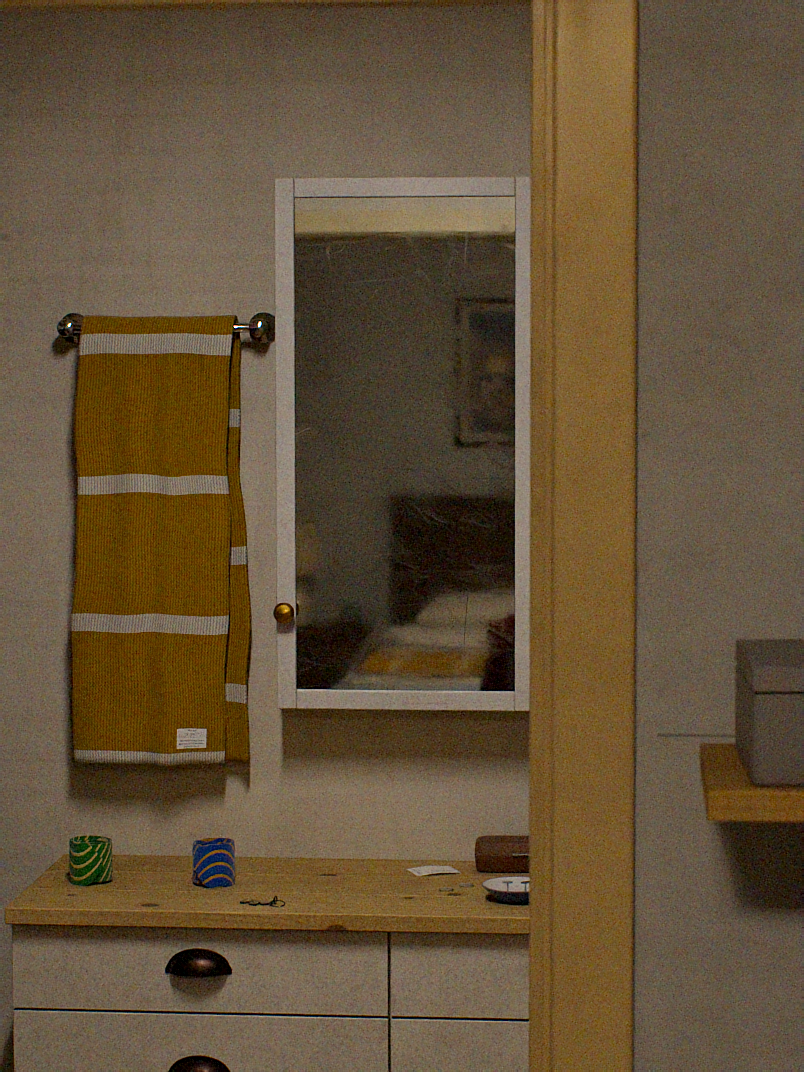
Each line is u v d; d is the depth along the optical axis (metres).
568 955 1.798
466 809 4.363
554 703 1.787
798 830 1.791
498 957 3.970
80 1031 4.037
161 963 4.018
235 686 4.339
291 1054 4.010
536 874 1.847
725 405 1.774
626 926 1.793
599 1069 1.802
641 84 1.763
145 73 4.320
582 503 1.775
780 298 1.766
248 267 4.328
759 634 1.783
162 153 4.327
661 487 1.782
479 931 3.948
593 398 1.769
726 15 1.755
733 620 1.784
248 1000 4.010
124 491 4.282
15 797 4.430
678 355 1.774
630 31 1.748
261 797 4.392
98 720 4.315
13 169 4.351
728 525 1.780
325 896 4.088
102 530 4.299
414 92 4.283
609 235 1.760
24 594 4.403
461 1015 3.982
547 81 1.769
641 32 1.761
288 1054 4.010
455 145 4.283
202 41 4.307
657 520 1.784
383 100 4.288
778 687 1.612
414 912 3.974
